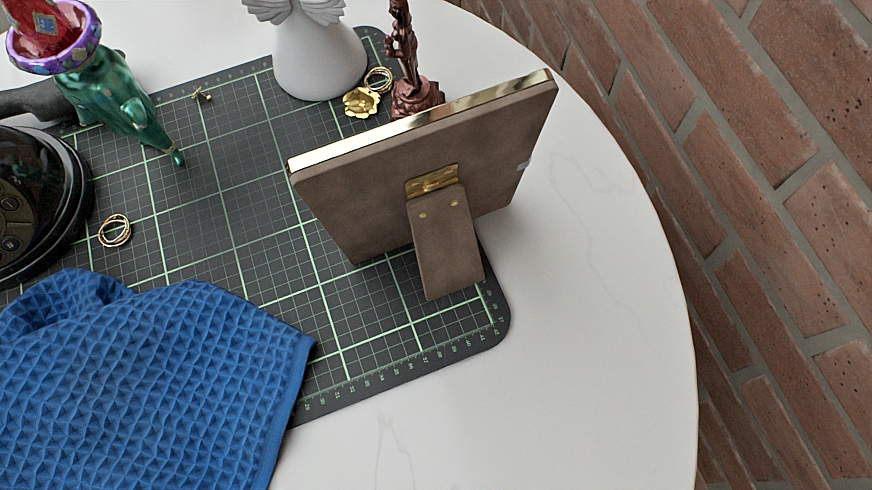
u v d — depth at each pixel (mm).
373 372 361
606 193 408
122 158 438
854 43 334
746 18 414
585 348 364
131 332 350
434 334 369
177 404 342
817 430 492
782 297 478
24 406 321
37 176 388
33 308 369
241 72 467
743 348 565
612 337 366
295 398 351
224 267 396
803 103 388
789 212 432
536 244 395
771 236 466
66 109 433
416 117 233
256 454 340
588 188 411
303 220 408
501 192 362
